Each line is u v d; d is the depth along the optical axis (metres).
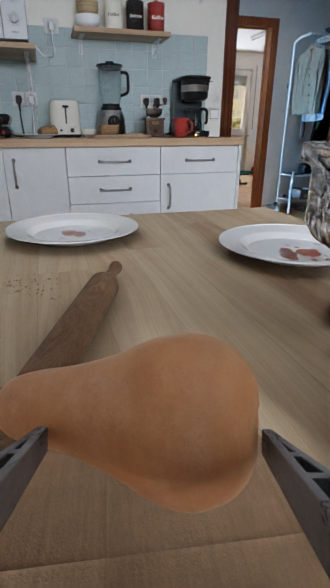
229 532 0.204
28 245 0.725
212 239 0.764
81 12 2.118
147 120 2.227
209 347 0.144
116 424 0.136
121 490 0.227
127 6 2.179
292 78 4.518
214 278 0.564
